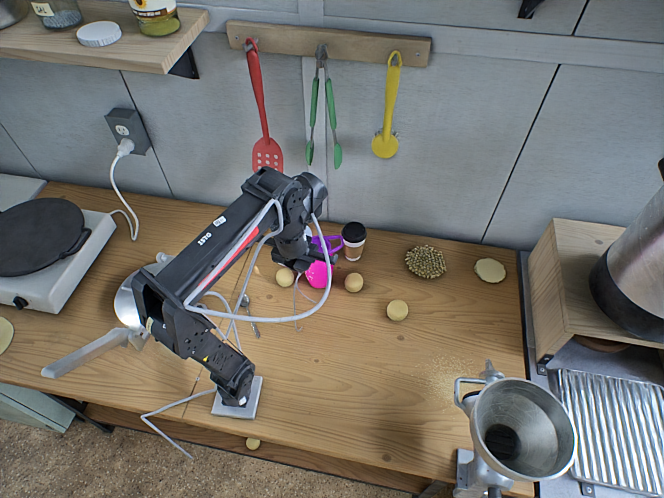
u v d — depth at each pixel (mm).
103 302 1078
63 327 1036
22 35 767
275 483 1611
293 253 765
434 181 1055
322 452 877
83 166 1291
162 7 722
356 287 1066
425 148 983
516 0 712
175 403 914
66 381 953
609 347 976
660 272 699
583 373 940
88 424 1751
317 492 1591
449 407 909
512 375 951
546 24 731
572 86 804
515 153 945
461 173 1019
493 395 694
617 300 792
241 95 972
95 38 733
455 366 965
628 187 954
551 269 967
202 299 1080
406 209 1153
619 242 792
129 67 723
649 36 713
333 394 929
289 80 917
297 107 967
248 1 803
